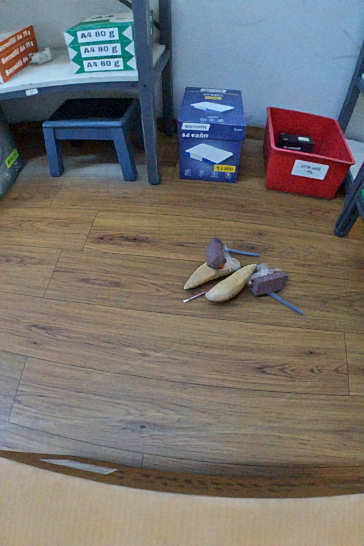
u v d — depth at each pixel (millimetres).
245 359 791
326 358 786
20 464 295
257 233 1014
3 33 822
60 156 1134
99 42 709
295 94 1097
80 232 1023
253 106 1186
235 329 836
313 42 883
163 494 285
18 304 878
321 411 712
